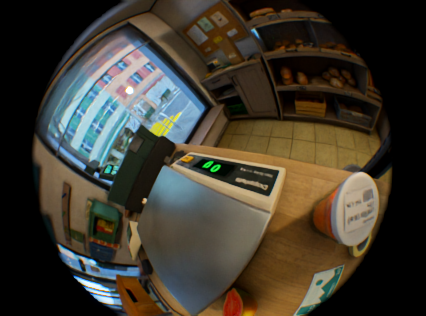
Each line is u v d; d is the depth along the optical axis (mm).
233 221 113
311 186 140
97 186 659
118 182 340
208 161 261
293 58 604
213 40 827
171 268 113
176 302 108
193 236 130
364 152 310
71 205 348
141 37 523
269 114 1269
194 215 149
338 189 52
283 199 165
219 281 74
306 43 255
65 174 327
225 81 1120
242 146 1456
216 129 1700
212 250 105
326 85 474
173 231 154
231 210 122
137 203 406
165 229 167
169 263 120
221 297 99
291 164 185
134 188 393
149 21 406
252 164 200
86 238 401
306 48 297
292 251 104
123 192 358
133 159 382
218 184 179
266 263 116
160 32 621
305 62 546
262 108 1253
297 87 702
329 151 687
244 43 749
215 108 1524
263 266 115
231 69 909
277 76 945
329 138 721
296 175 169
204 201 152
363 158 316
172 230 157
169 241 147
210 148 362
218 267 87
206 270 90
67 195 313
